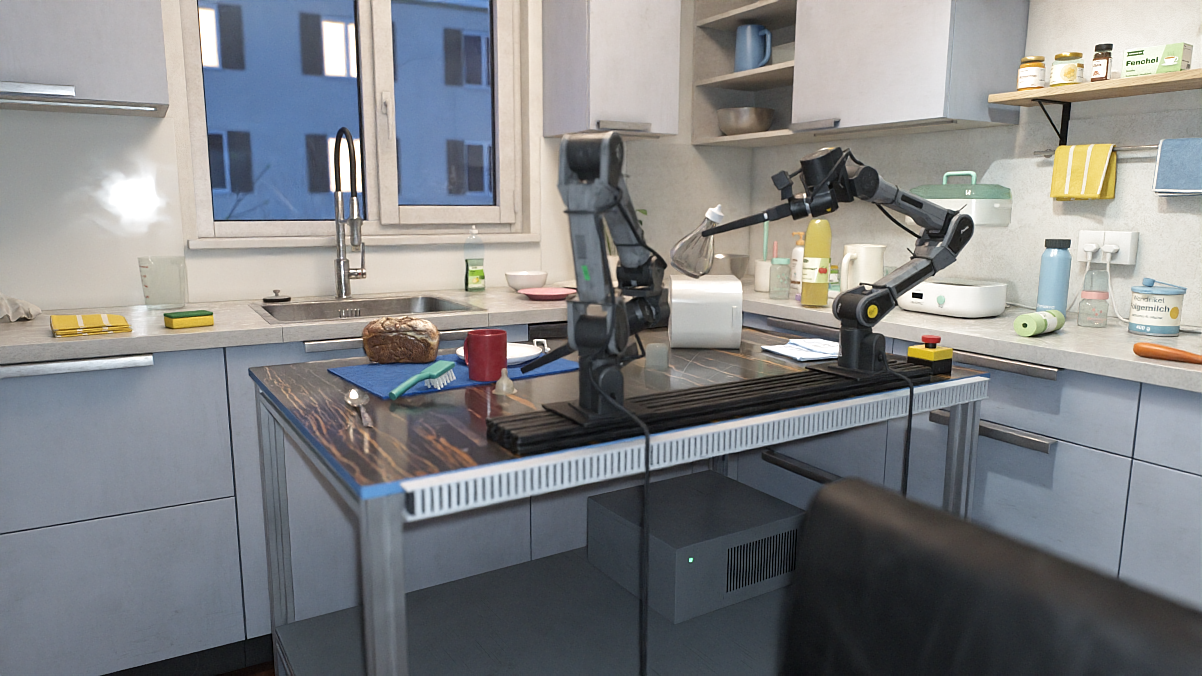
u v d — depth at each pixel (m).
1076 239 2.256
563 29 2.702
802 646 0.775
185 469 1.894
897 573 0.691
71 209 2.214
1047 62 2.293
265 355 1.948
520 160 2.942
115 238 2.276
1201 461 1.490
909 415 1.532
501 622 1.873
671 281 2.103
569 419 1.250
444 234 2.840
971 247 2.541
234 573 1.985
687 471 2.675
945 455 1.971
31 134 2.145
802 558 0.788
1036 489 1.774
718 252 3.381
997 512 1.861
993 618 0.615
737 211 3.400
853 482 0.796
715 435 1.319
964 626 0.633
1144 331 1.872
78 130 2.196
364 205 2.711
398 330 1.786
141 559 1.874
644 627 1.244
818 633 0.757
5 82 1.806
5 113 2.111
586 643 1.785
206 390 1.892
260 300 2.463
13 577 1.751
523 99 2.897
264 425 1.773
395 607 1.099
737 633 1.829
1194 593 1.518
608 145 1.174
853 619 0.724
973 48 2.225
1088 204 2.220
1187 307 2.030
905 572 0.685
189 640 1.955
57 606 1.802
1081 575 0.599
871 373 1.562
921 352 1.759
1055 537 1.745
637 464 1.240
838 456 2.280
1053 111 2.289
